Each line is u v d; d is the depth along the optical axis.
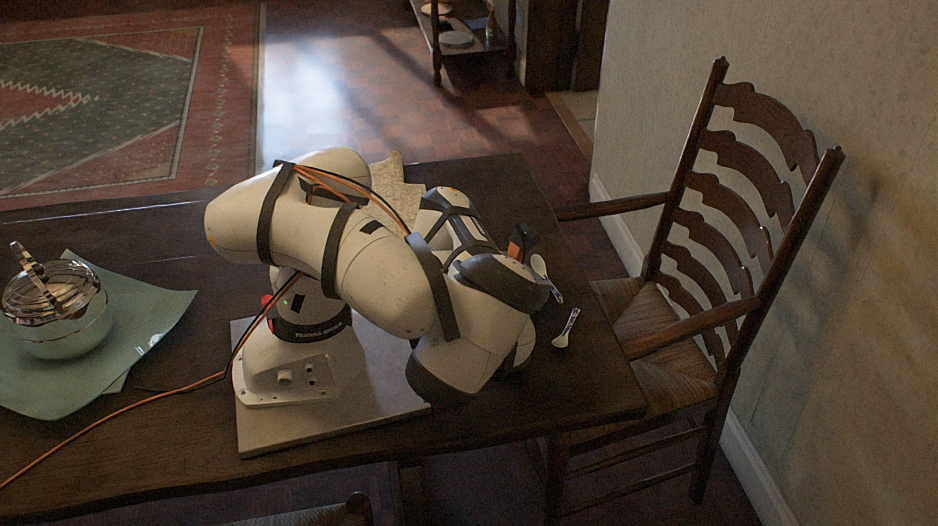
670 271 2.278
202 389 1.223
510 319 0.894
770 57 1.595
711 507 1.884
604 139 2.757
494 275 0.886
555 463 1.528
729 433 1.968
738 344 1.526
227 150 3.323
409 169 1.759
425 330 0.886
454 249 1.149
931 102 1.161
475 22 4.042
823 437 1.563
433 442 1.136
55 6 4.827
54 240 1.553
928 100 1.167
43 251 1.524
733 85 1.525
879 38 1.259
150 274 1.461
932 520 1.267
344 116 3.577
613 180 2.709
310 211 0.938
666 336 1.404
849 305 1.424
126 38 4.370
